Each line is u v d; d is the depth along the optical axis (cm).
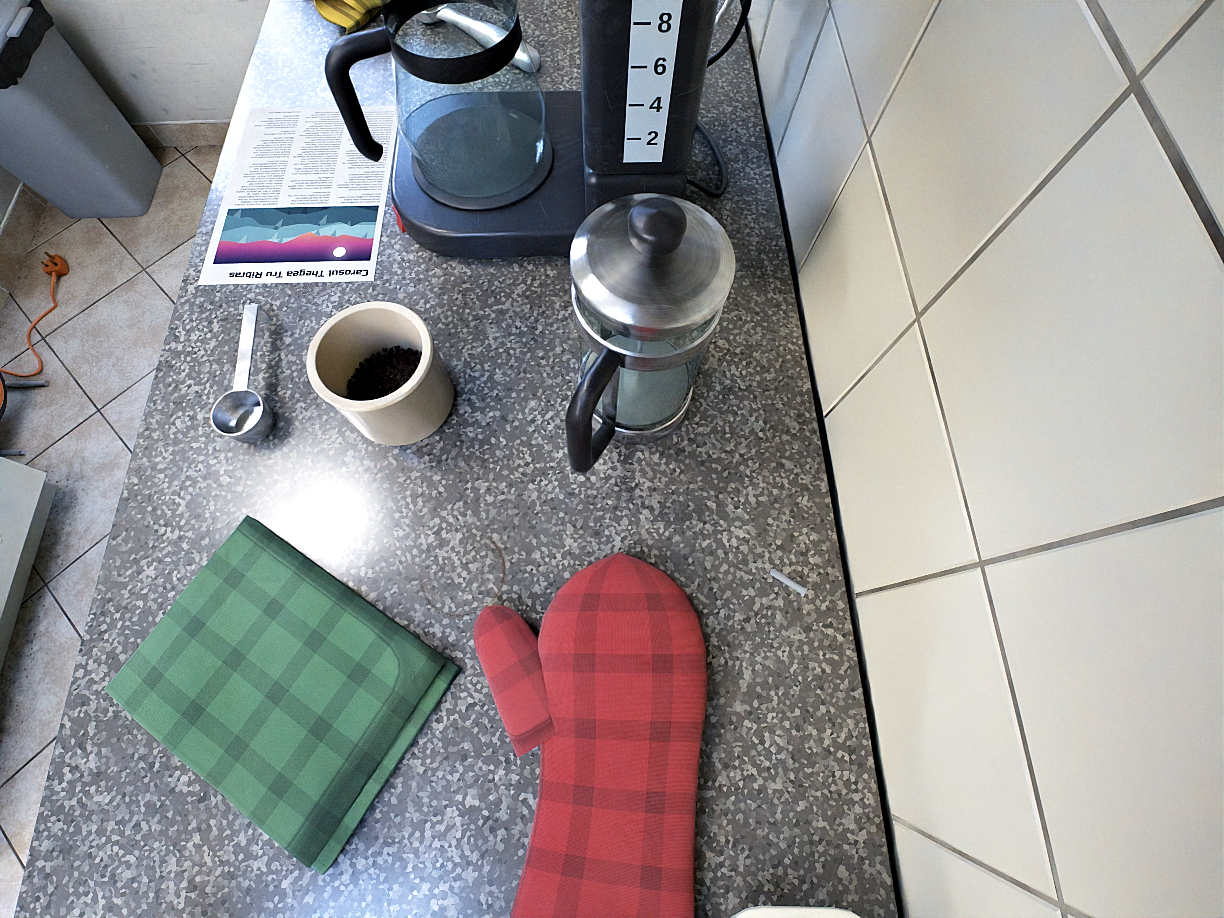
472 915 35.2
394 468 45.6
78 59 140.8
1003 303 26.5
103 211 163.0
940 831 31.9
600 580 40.7
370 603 41.8
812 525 44.7
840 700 40.2
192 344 49.3
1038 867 24.5
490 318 50.8
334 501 44.5
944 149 30.5
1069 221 22.6
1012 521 26.2
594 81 36.6
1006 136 25.8
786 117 54.7
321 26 64.6
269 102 60.0
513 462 46.0
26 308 154.3
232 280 51.6
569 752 36.5
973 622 29.0
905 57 33.8
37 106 130.3
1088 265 21.8
